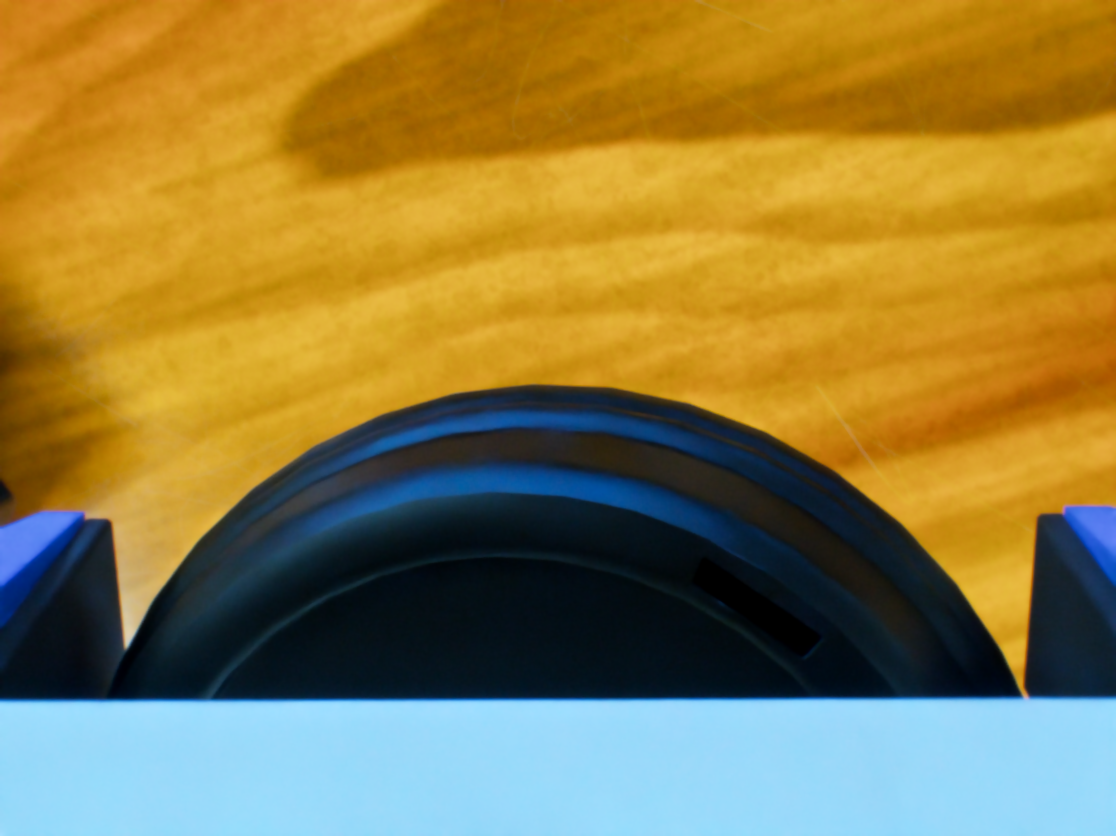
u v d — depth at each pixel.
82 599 0.113
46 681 0.105
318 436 0.359
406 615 0.100
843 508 0.105
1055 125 0.340
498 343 0.354
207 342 0.360
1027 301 0.343
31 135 0.360
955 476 0.347
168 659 0.102
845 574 0.097
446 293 0.354
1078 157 0.340
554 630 0.099
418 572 0.100
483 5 0.349
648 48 0.347
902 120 0.343
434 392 0.356
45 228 0.361
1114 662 0.100
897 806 0.051
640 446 0.104
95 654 0.116
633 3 0.346
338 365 0.357
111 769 0.053
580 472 0.097
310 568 0.099
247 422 0.360
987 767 0.053
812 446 0.349
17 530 0.116
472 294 0.354
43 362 0.363
